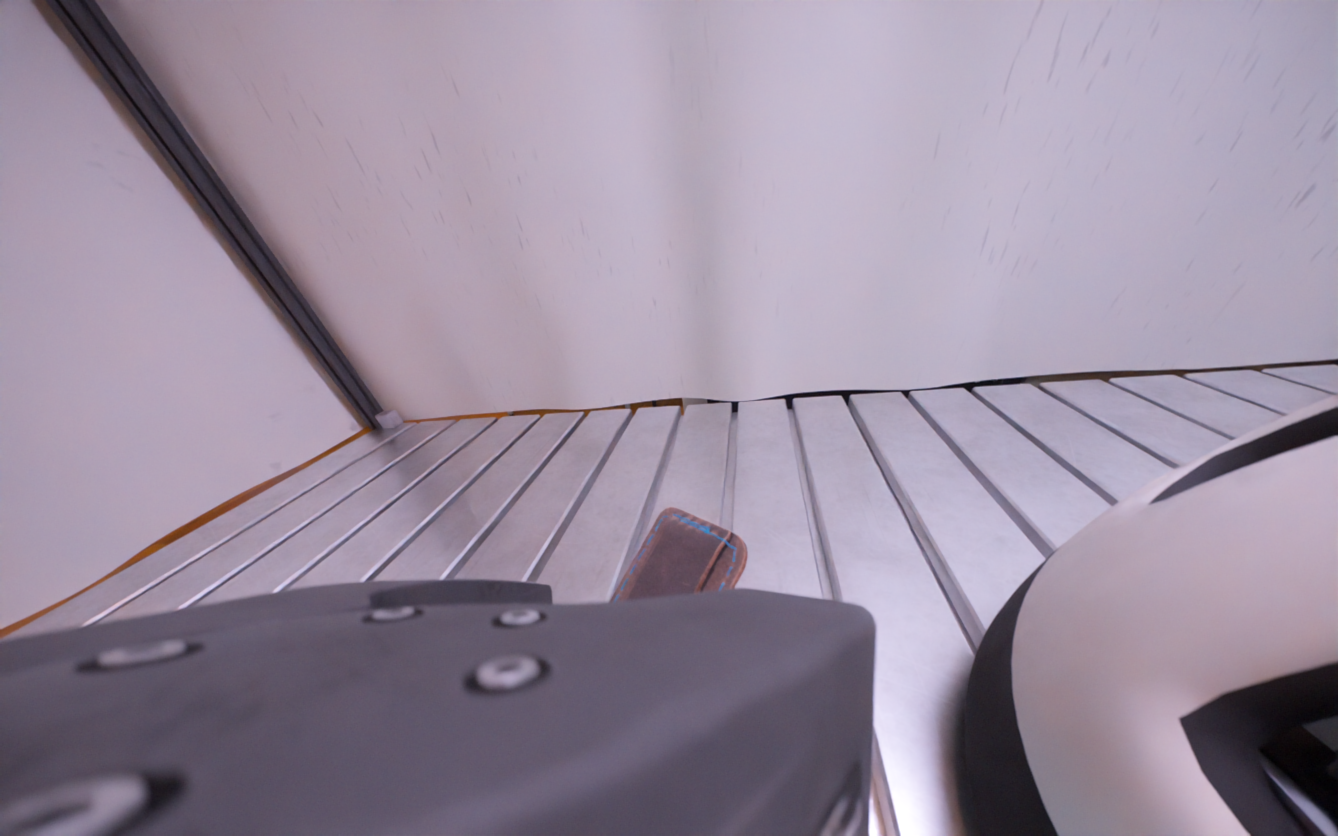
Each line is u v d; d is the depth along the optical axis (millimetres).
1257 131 254
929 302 330
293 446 402
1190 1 220
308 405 418
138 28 278
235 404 358
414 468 368
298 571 258
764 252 319
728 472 318
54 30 267
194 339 330
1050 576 117
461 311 392
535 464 345
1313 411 102
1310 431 102
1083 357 359
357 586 61
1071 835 79
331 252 364
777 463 297
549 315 379
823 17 237
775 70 251
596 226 328
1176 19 225
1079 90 245
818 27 239
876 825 128
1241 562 71
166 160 306
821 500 253
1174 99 247
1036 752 91
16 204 251
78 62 277
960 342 351
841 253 322
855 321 357
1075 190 278
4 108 245
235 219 335
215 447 350
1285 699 63
